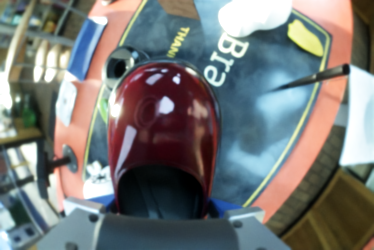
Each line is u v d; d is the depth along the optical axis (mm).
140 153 80
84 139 326
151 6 240
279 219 1047
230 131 227
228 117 225
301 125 192
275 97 202
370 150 226
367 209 247
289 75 191
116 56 216
